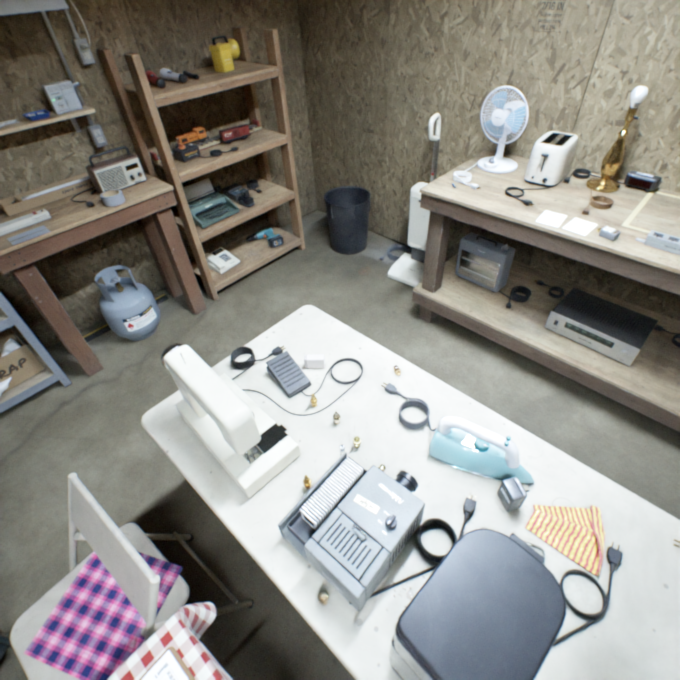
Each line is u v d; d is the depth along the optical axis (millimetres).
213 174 2933
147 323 2549
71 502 1186
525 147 2314
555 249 1778
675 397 1850
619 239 1653
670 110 1817
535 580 646
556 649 827
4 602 1573
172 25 2336
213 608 1048
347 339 1517
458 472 1114
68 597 1200
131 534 1327
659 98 1821
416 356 2439
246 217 2802
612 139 2018
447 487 1085
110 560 1084
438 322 2654
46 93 1998
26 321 2457
